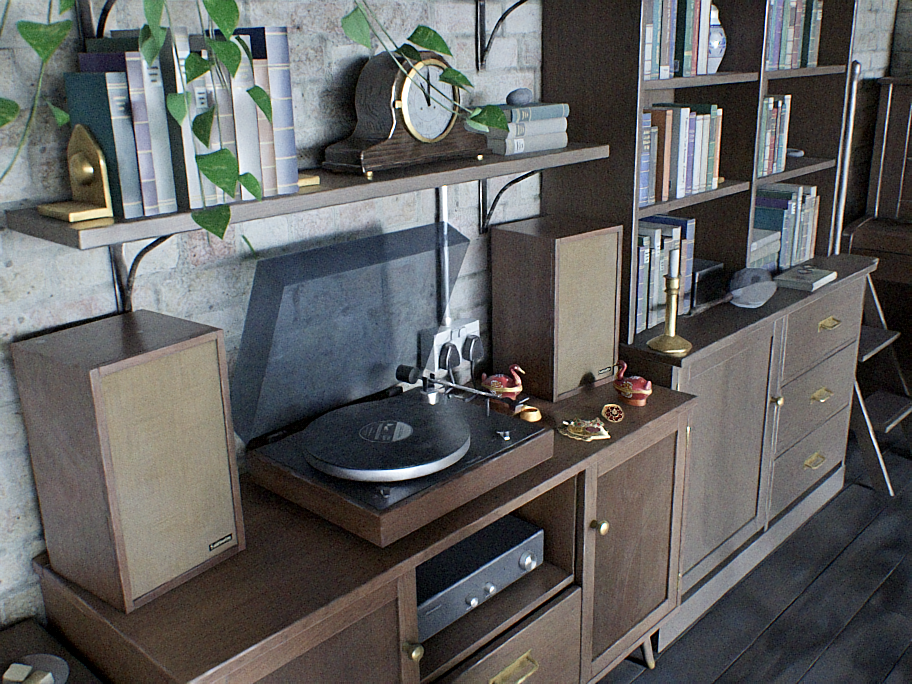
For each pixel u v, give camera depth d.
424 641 1.662
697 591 2.419
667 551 2.127
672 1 2.056
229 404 1.384
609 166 2.070
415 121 1.636
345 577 1.377
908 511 2.980
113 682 1.341
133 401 1.251
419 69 1.619
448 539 1.486
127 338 1.313
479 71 1.994
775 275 2.752
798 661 2.276
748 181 2.468
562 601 1.808
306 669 1.329
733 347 2.295
